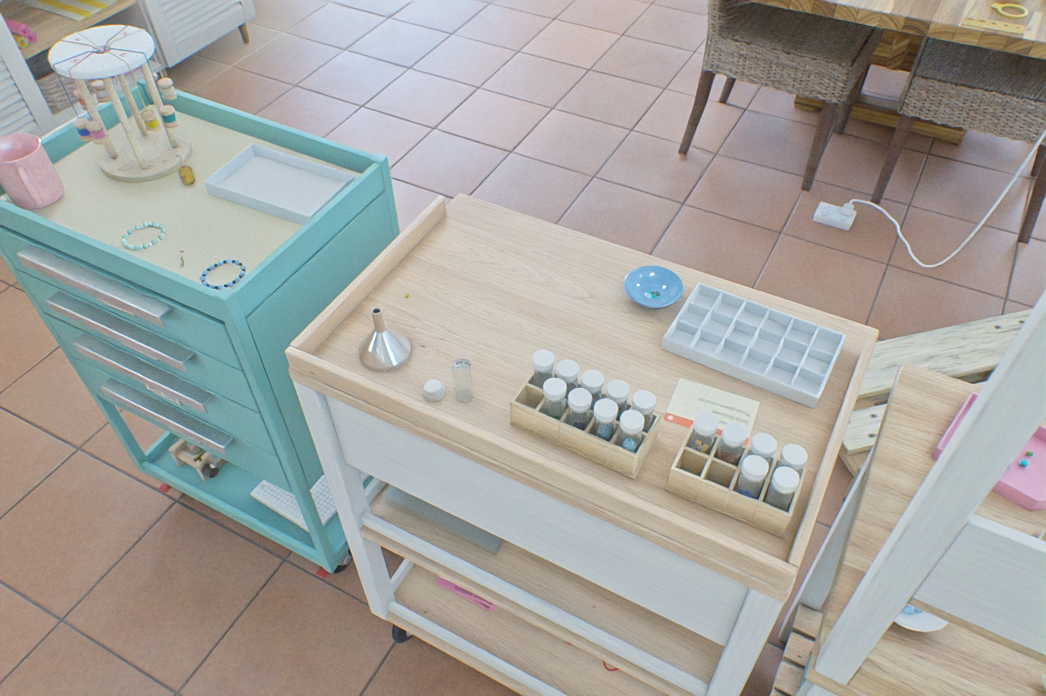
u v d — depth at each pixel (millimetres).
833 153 2902
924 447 1066
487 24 3602
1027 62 2382
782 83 2529
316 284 1293
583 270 1210
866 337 1111
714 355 1063
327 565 1677
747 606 919
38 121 2750
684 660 1210
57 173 1395
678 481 925
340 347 1109
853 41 2490
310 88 3246
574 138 2989
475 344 1110
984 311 2358
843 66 2408
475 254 1238
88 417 2130
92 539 1888
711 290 1151
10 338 2326
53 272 1269
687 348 1074
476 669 1550
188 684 1661
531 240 1259
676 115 3085
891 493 1019
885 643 891
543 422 977
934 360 2043
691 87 3221
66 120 2860
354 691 1646
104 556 1858
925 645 890
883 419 1110
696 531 873
